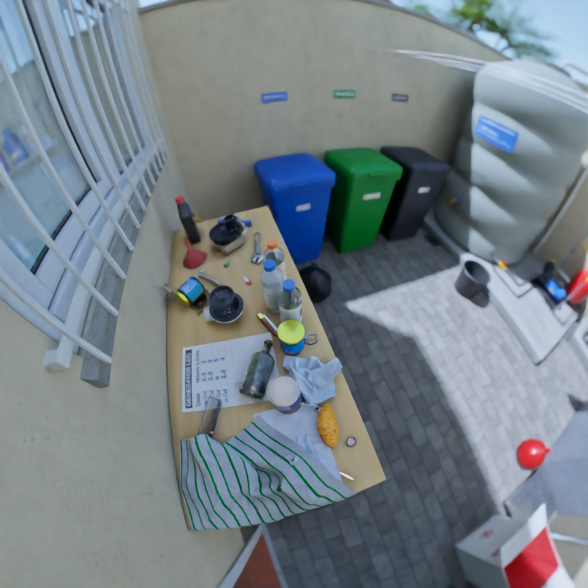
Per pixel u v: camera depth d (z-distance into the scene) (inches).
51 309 11.30
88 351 11.71
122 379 16.36
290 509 15.05
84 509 6.61
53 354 9.09
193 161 61.39
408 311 66.69
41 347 8.93
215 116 53.22
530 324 53.92
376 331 63.45
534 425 37.73
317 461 16.29
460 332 60.32
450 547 24.96
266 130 60.66
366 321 65.78
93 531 6.11
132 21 22.45
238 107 53.09
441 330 61.46
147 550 8.57
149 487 13.26
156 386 21.77
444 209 81.85
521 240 59.25
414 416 47.55
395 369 55.86
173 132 52.73
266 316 29.59
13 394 5.98
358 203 64.88
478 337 58.29
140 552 7.92
